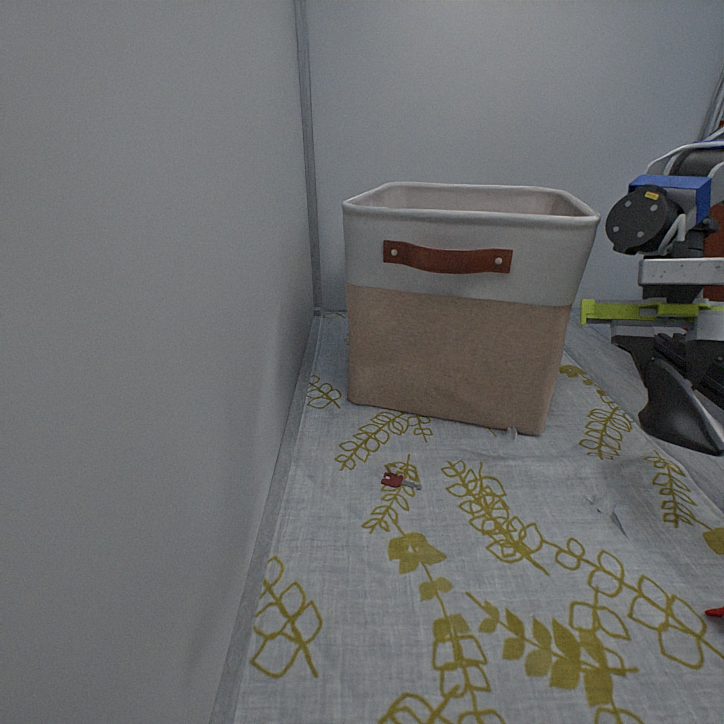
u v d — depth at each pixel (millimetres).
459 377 577
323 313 998
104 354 181
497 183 896
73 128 162
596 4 755
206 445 299
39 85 145
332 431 599
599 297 1031
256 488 440
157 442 227
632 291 1027
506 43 778
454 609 375
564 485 505
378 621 365
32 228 141
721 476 527
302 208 809
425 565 413
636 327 448
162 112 235
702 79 817
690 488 507
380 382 625
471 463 524
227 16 353
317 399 672
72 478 160
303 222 822
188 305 269
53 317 151
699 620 368
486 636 355
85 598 167
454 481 508
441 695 317
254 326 436
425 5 747
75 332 162
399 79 799
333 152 856
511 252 477
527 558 420
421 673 330
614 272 1002
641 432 603
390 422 619
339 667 333
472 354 557
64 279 156
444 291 527
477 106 825
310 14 747
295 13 730
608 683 325
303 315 812
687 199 409
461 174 885
